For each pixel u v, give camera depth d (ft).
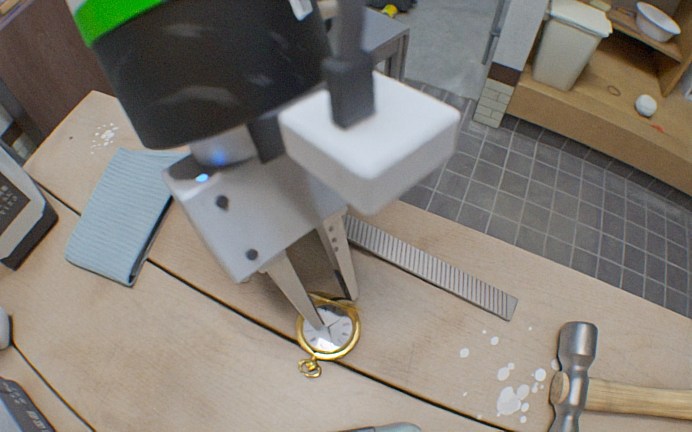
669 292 3.743
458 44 6.092
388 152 0.276
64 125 1.280
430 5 6.815
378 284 0.954
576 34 3.483
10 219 0.852
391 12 6.245
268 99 0.412
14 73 2.716
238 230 0.534
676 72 3.961
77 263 0.936
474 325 0.896
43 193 1.102
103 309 0.899
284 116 0.317
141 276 0.954
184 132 0.405
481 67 5.762
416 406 0.798
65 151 1.203
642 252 4.039
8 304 0.881
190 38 0.342
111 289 0.930
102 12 0.309
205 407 0.786
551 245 4.107
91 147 1.207
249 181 0.519
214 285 0.947
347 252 0.796
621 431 0.729
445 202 4.402
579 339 0.777
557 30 3.568
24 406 0.666
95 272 0.932
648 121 4.046
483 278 0.960
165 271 1.041
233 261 0.545
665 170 4.049
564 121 4.363
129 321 0.886
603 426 0.743
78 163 1.169
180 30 0.335
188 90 0.374
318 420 0.782
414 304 0.926
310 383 0.826
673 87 4.126
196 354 0.852
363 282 0.956
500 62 4.134
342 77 0.255
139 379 0.809
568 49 3.695
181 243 1.009
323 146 0.289
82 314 0.887
